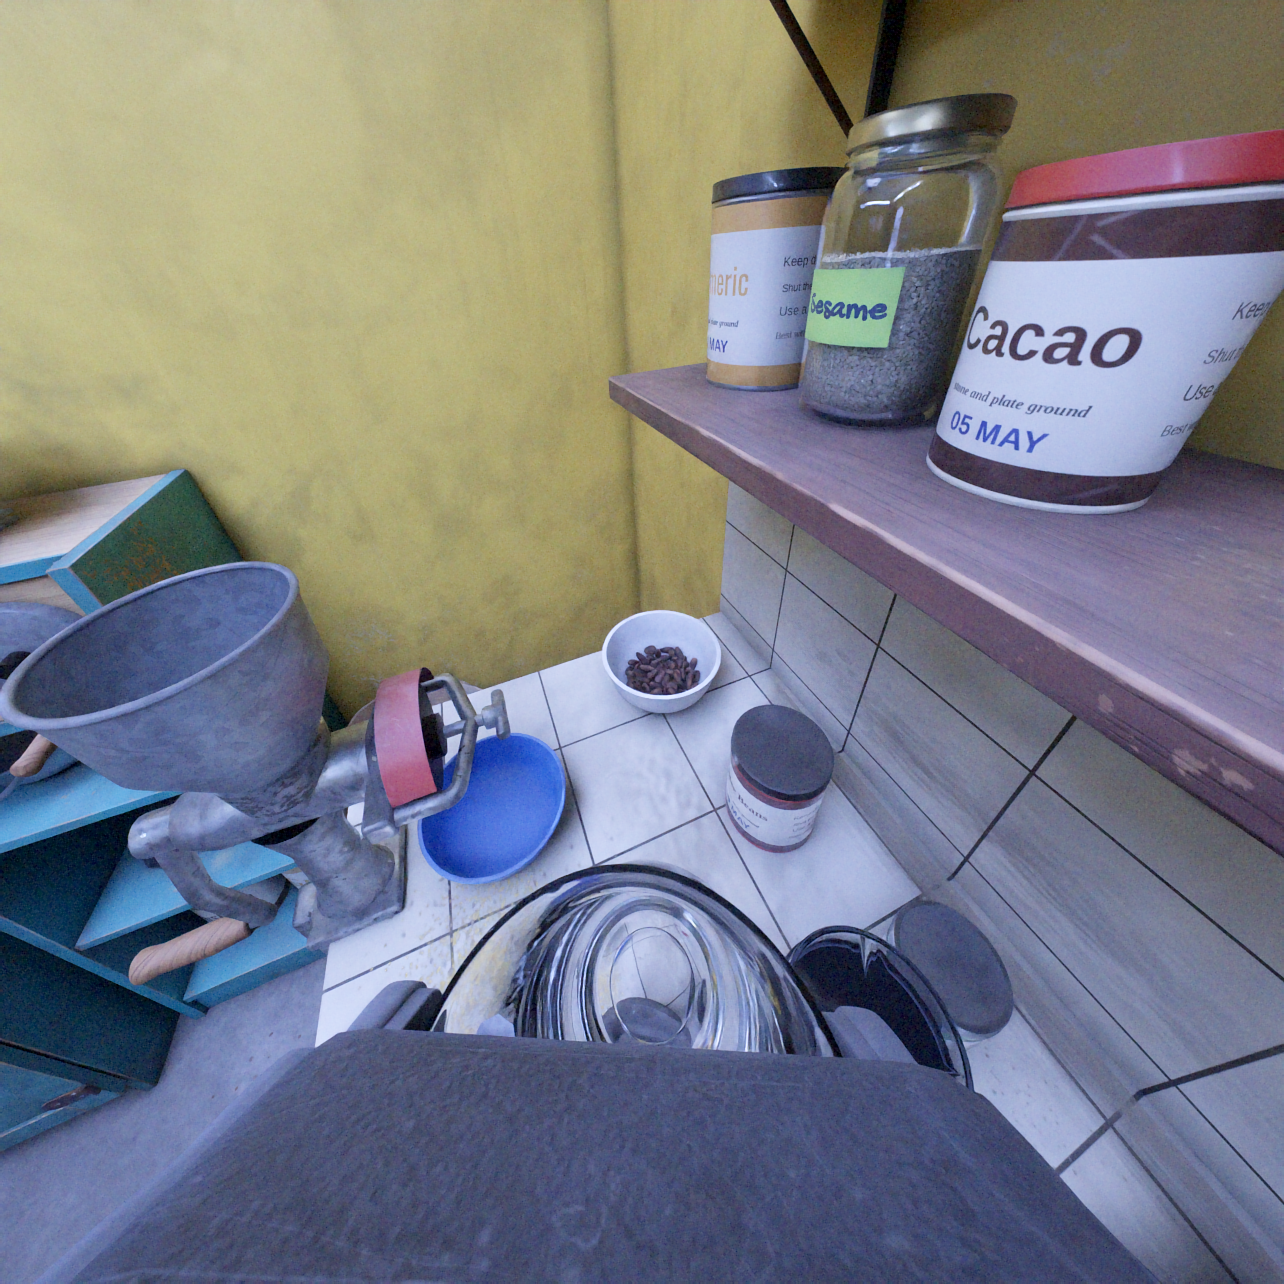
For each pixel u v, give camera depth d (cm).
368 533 95.6
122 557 60.3
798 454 26.6
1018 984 38.8
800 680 62.6
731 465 28.7
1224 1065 28.5
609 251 86.2
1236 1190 29.5
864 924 42.9
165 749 25.5
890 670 46.6
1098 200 15.1
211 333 71.4
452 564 106.3
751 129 48.0
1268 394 21.6
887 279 24.4
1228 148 13.1
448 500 98.4
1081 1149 31.7
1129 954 32.1
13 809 70.4
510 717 64.9
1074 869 34.2
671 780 55.7
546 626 126.0
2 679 57.5
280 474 84.4
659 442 91.5
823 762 44.3
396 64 64.6
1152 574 15.7
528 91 71.1
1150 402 16.6
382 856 47.6
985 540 18.1
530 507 106.4
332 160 67.0
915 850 47.7
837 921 43.2
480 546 106.6
